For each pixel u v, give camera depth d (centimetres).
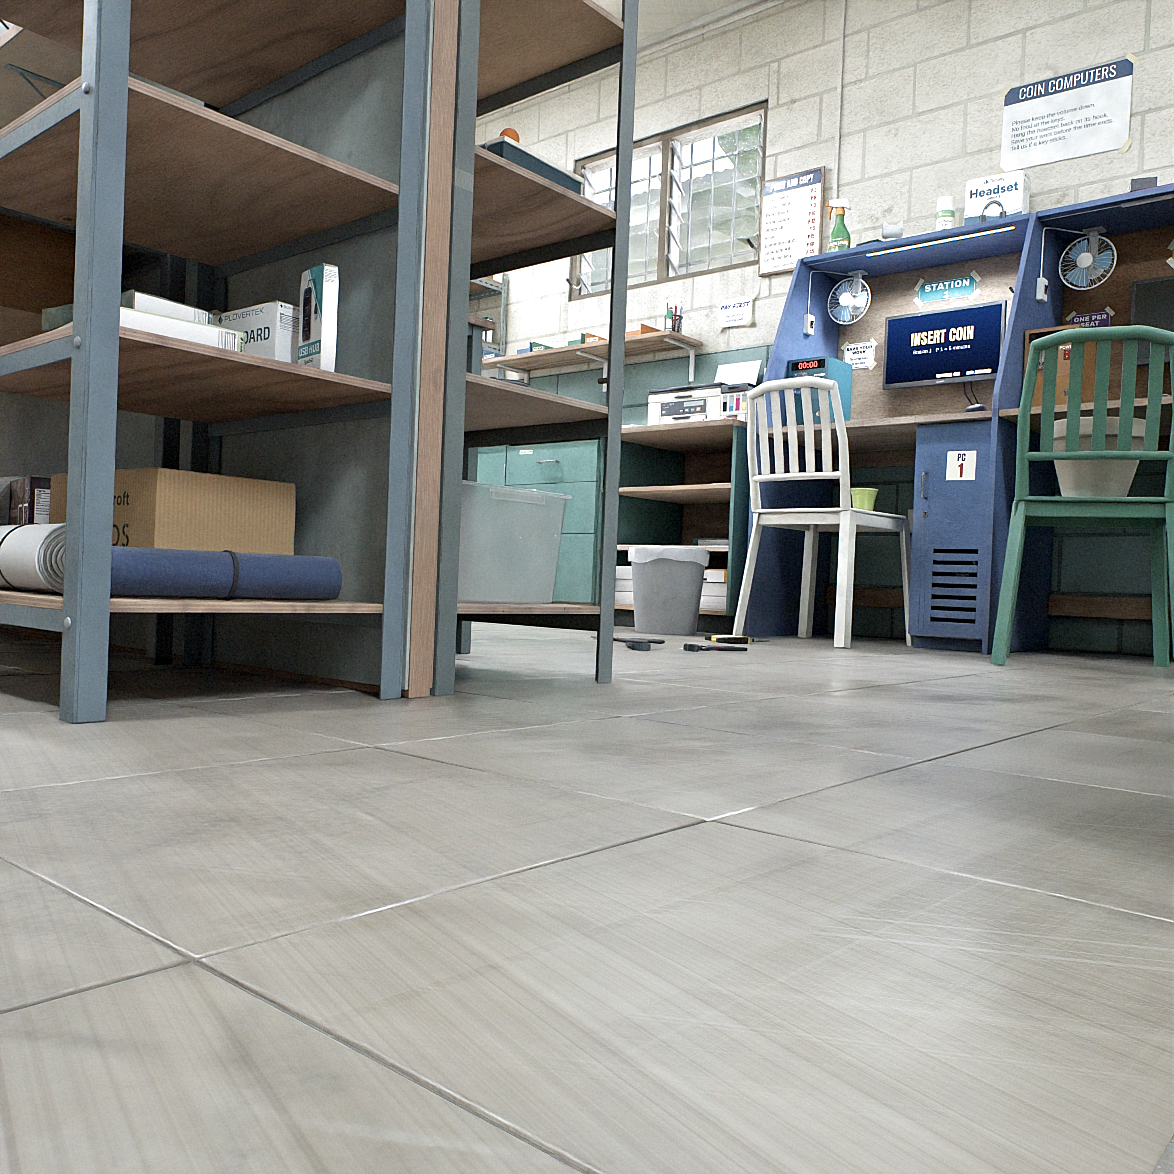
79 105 110.7
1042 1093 35.6
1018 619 327.9
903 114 392.2
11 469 234.3
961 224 376.9
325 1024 38.8
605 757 100.4
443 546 145.8
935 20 384.6
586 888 57.2
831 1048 38.4
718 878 60.3
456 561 147.8
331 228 152.9
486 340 525.5
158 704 125.7
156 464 175.6
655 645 287.8
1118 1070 37.6
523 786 84.9
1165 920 55.6
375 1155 30.2
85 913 49.9
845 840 70.8
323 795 78.6
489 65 186.2
